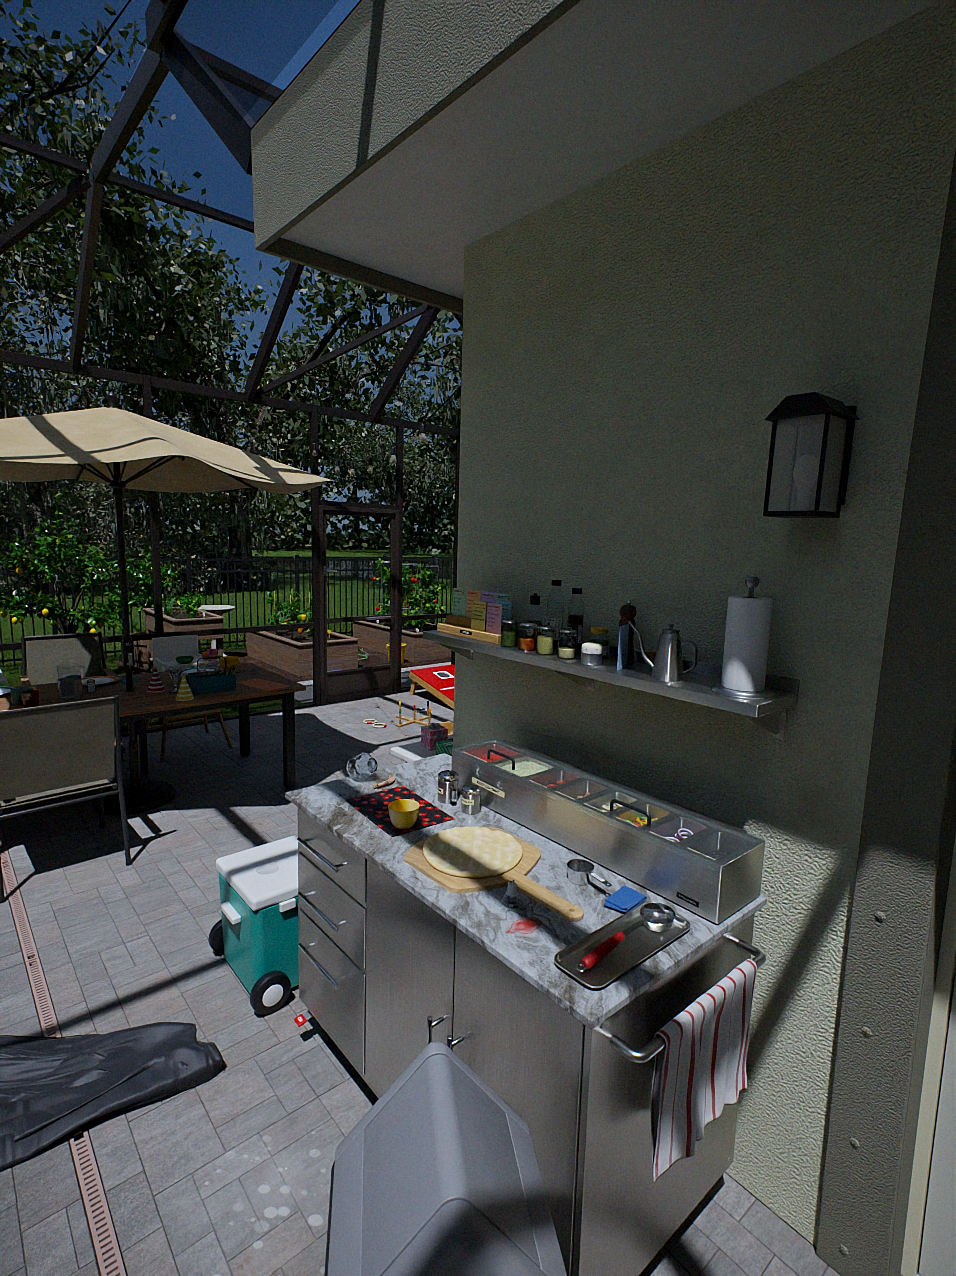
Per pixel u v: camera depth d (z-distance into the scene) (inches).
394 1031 72.36
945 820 56.19
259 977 97.28
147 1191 71.45
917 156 54.12
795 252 61.57
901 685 56.90
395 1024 72.08
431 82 61.96
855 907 61.29
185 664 194.10
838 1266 65.67
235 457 155.52
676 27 55.14
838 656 61.29
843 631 60.79
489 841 73.84
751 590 62.32
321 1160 75.03
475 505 98.97
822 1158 66.64
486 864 68.68
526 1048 55.55
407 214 87.25
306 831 86.08
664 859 63.88
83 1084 82.38
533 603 86.86
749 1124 72.43
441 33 60.38
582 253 80.14
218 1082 84.97
